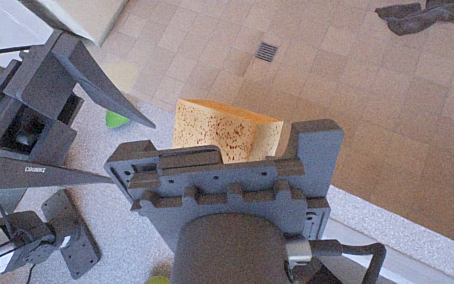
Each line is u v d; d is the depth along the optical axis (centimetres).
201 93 148.7
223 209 8.7
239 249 7.6
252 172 7.9
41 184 15.2
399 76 129.2
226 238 8.0
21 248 32.0
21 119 16.0
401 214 112.8
